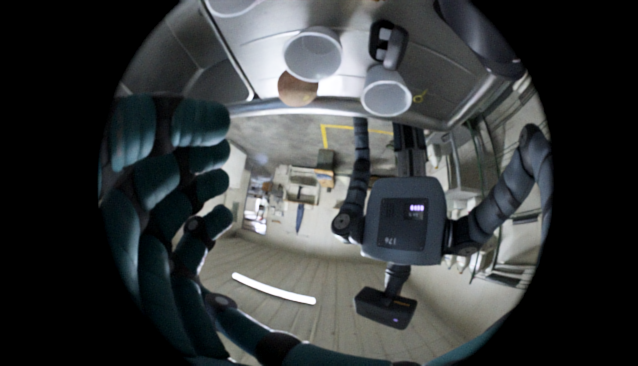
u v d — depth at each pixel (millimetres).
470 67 89
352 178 540
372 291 312
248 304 1094
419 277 1678
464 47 65
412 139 485
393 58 111
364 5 74
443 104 197
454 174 1406
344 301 1569
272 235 3751
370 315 266
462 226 219
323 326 992
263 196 5543
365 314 280
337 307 1387
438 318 753
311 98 200
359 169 572
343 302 1541
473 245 172
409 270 289
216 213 57
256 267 2223
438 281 1198
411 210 294
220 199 3160
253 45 139
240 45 131
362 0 66
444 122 237
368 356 497
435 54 109
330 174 2573
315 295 1686
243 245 3211
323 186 3854
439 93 177
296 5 80
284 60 128
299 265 2847
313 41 140
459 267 828
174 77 245
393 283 287
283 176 4129
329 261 3416
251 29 107
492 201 130
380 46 120
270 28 113
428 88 178
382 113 208
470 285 630
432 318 806
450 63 108
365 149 564
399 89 188
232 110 293
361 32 117
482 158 834
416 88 189
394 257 287
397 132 533
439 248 235
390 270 308
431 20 58
